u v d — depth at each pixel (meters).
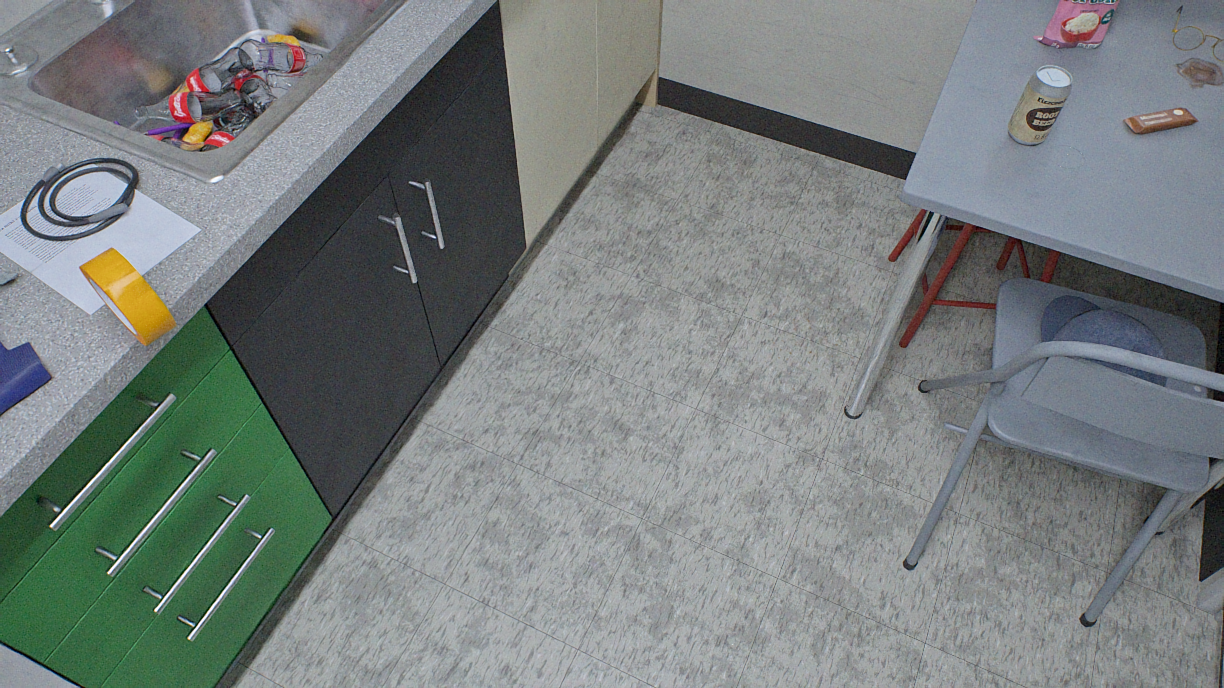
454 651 1.702
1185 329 1.604
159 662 1.351
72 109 1.262
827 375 2.088
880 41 2.209
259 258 1.230
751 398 2.049
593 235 2.355
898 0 2.110
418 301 1.710
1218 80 1.582
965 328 2.172
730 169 2.509
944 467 1.942
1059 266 2.294
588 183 2.473
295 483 1.531
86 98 1.405
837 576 1.793
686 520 1.866
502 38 1.647
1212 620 1.741
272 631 1.724
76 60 1.370
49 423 0.954
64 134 1.234
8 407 0.961
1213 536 1.799
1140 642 1.715
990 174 1.435
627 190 2.457
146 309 0.953
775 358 2.117
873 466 1.943
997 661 1.693
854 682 1.669
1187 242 1.347
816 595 1.770
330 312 1.442
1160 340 1.589
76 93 1.387
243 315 1.242
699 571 1.799
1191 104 1.542
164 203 1.154
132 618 1.254
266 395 1.360
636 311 2.201
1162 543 1.838
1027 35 1.661
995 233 2.363
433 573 1.795
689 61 2.514
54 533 1.062
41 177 1.182
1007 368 1.368
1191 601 1.764
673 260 2.303
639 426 2.003
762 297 2.229
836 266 2.292
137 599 1.249
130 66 1.458
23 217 1.127
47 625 1.106
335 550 1.824
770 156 2.542
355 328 1.531
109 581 1.182
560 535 1.845
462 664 1.687
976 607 1.756
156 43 1.490
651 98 2.648
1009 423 1.484
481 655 1.697
